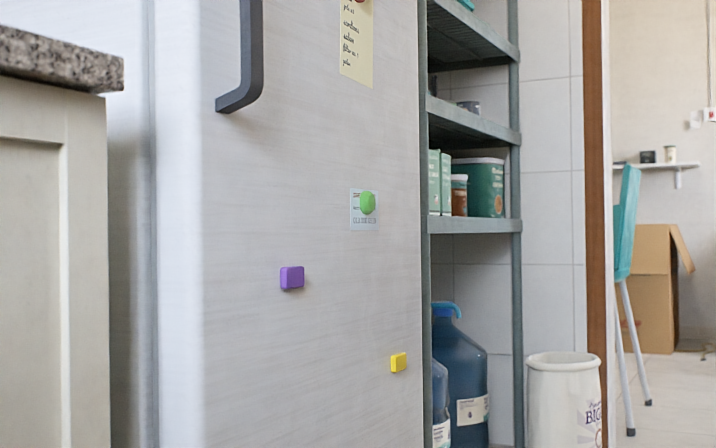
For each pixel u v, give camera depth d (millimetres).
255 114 817
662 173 5117
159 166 743
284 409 858
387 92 1118
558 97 2496
